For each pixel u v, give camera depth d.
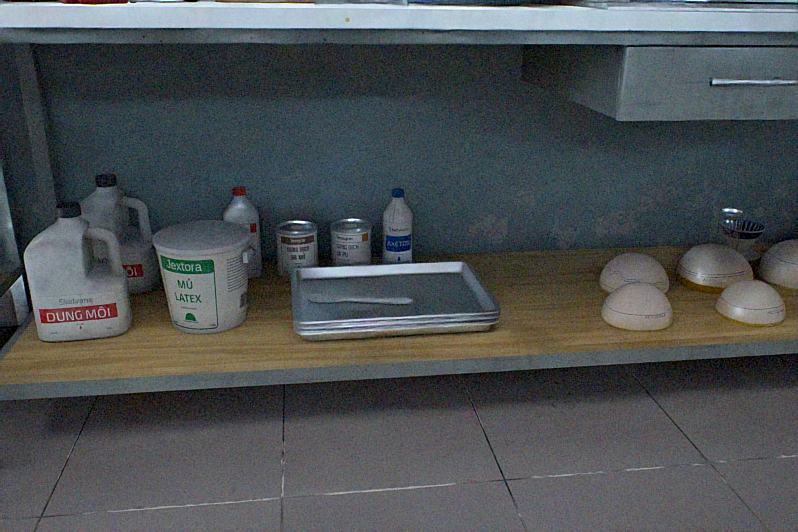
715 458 1.469
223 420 1.574
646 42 1.260
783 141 2.117
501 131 1.988
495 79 1.933
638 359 1.578
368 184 1.989
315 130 1.916
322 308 1.626
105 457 1.446
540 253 2.067
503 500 1.341
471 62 1.908
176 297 1.535
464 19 1.174
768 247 2.142
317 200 1.986
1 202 1.810
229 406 1.627
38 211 1.891
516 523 1.284
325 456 1.459
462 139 1.980
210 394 1.673
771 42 1.292
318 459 1.450
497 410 1.627
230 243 1.518
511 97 1.957
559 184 2.068
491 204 2.061
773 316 1.628
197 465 1.426
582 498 1.349
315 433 1.533
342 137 1.932
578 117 2.004
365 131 1.935
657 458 1.467
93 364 1.435
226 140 1.893
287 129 1.904
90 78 1.791
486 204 2.059
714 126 2.070
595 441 1.520
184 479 1.385
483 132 1.981
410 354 1.494
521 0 1.747
